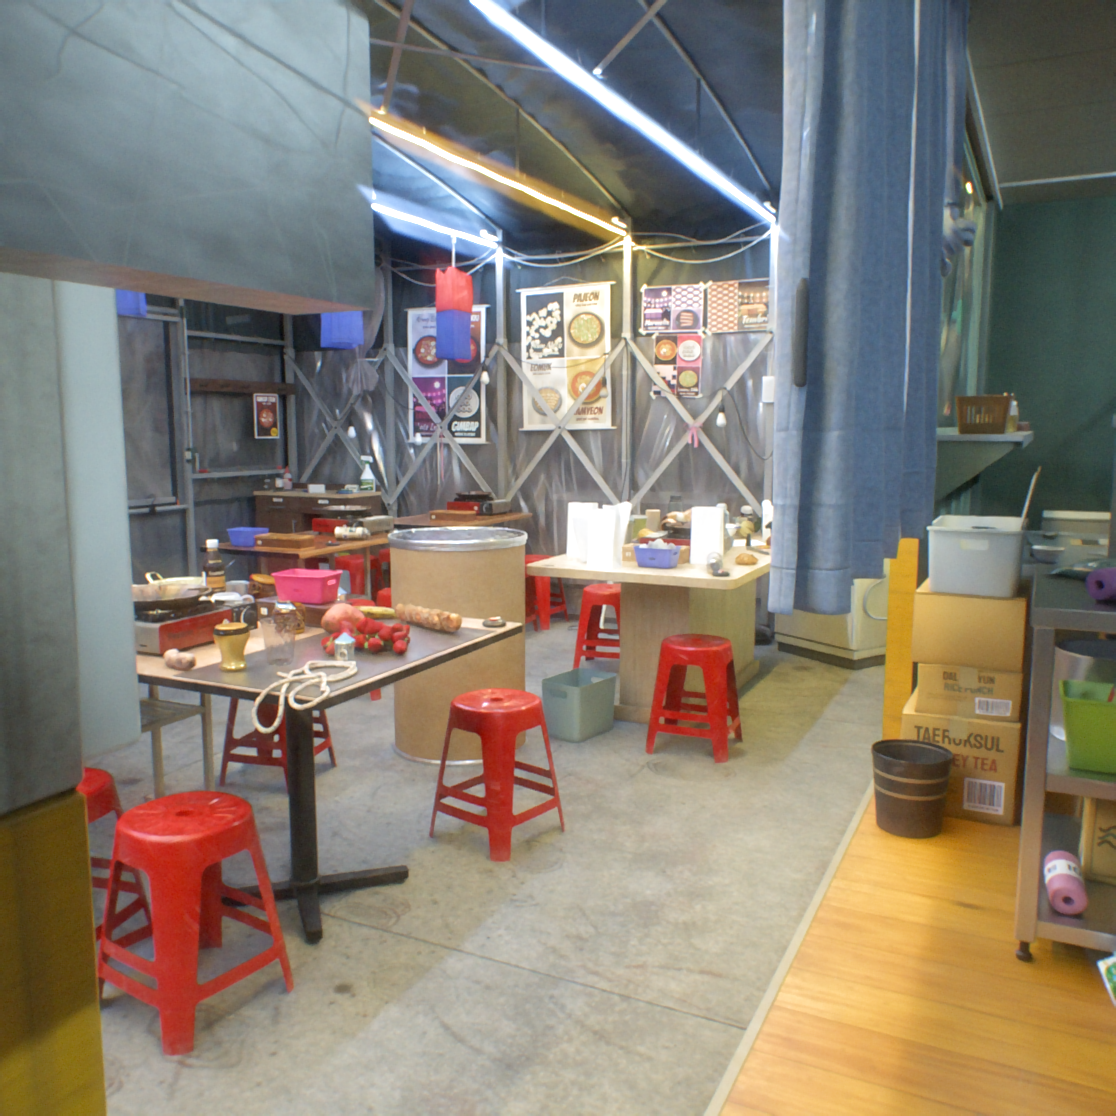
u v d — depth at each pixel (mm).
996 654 2715
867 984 1951
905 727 2817
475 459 7587
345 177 109
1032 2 2832
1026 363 5496
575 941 2619
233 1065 2112
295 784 2801
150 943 2611
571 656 5855
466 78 4745
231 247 94
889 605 3171
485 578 3904
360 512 5659
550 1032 2226
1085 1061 1714
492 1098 2008
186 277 90
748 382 7705
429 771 3909
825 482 1294
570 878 2983
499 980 2435
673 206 6039
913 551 3119
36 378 361
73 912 388
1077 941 1982
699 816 3455
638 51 4387
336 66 106
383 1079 2067
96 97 80
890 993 1920
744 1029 2245
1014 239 5450
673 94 4773
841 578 1306
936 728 2775
